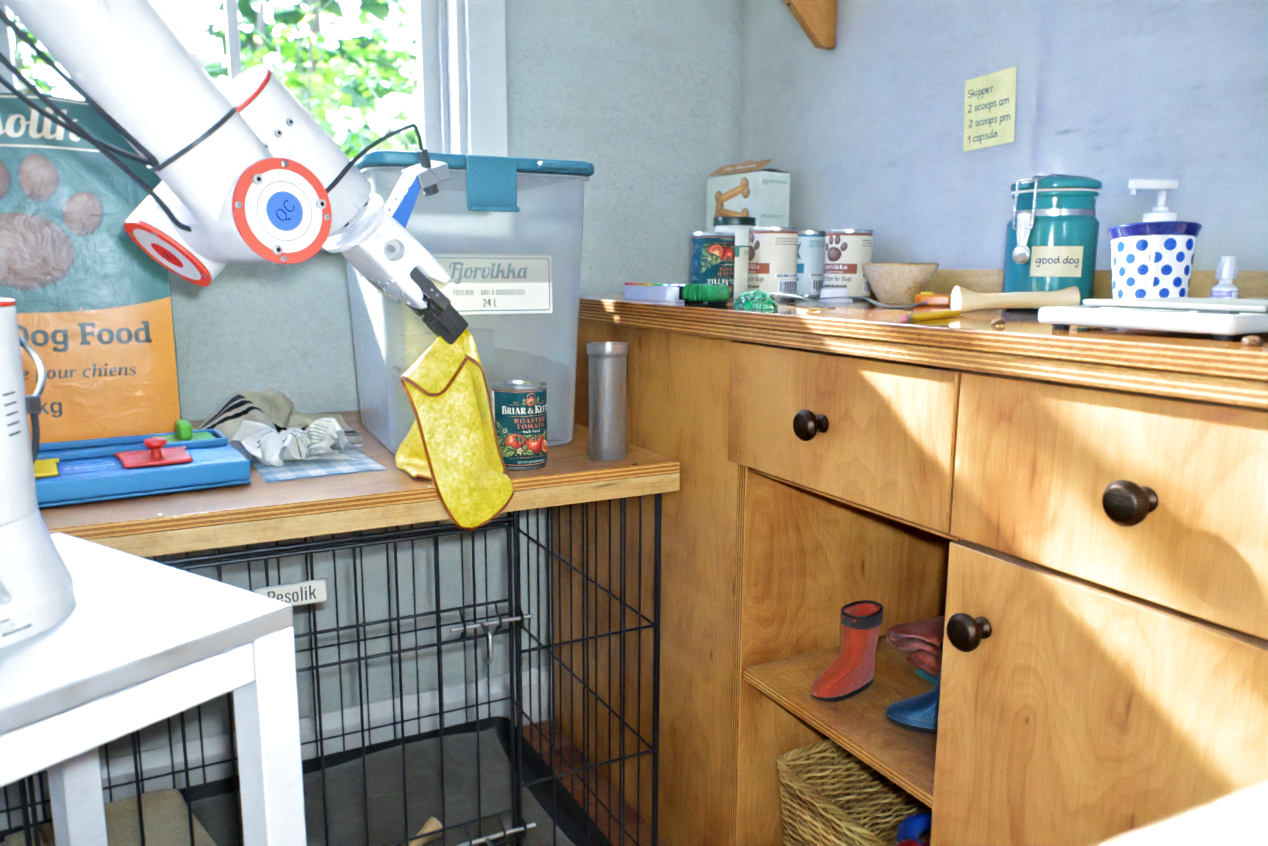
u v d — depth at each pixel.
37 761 0.521
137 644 0.584
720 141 1.839
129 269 1.216
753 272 1.413
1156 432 0.673
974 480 0.825
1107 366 0.690
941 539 1.360
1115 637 0.714
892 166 1.491
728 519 1.219
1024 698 0.795
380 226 0.893
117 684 0.554
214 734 1.562
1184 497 0.658
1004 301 1.026
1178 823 0.191
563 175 1.205
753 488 1.184
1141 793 0.706
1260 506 0.614
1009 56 1.280
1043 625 0.772
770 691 1.171
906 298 1.342
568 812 1.499
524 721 1.822
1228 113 1.033
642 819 1.517
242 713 0.652
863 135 1.544
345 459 1.147
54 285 1.177
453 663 1.746
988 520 0.815
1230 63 1.028
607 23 1.690
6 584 0.585
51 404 1.196
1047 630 0.769
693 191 1.828
